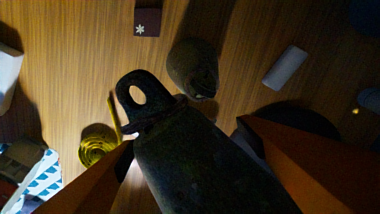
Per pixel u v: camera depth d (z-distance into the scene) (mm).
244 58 287
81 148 370
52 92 335
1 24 301
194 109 98
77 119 349
